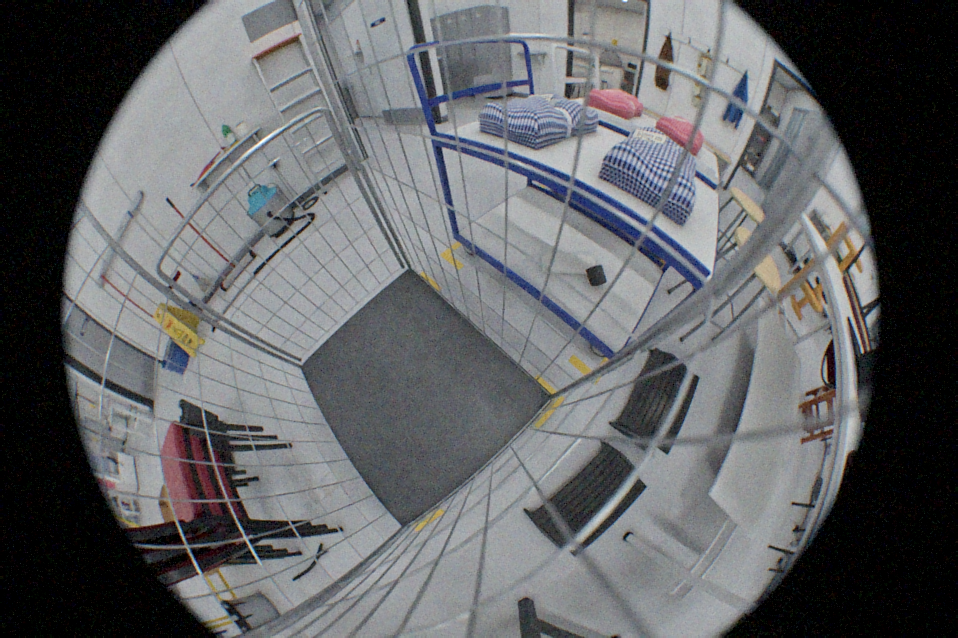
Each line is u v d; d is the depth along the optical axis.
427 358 0.814
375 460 0.661
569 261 0.908
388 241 0.829
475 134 0.609
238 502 0.340
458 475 0.625
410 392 0.764
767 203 1.192
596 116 0.541
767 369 0.482
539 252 0.974
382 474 0.637
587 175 0.456
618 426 0.729
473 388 0.750
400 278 0.988
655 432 0.637
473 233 1.062
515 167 0.505
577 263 0.900
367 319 0.913
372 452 0.675
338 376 0.812
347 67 2.235
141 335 0.694
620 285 0.861
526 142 0.521
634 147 0.347
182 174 0.621
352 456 0.669
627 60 2.452
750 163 1.761
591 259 0.903
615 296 0.841
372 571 0.207
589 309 0.830
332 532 0.575
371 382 0.791
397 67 1.655
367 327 0.896
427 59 1.488
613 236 0.985
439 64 2.653
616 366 0.295
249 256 1.503
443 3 1.532
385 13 0.909
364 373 0.809
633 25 1.404
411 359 0.818
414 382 0.778
